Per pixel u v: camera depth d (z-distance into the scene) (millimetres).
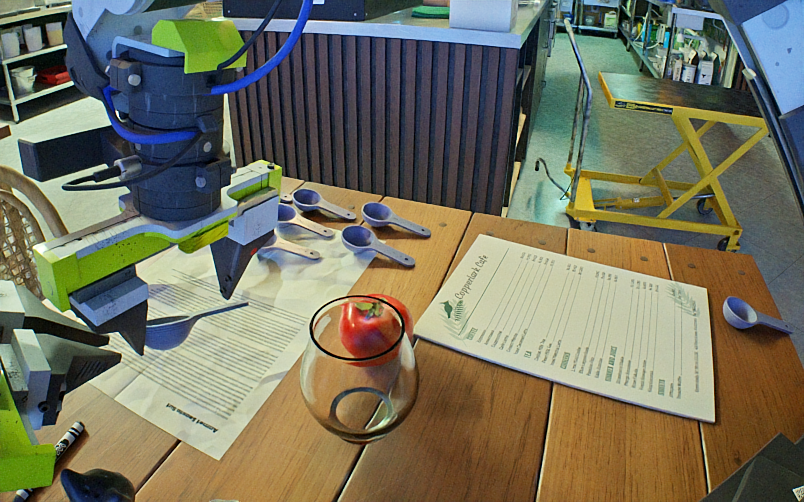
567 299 477
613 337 419
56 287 199
